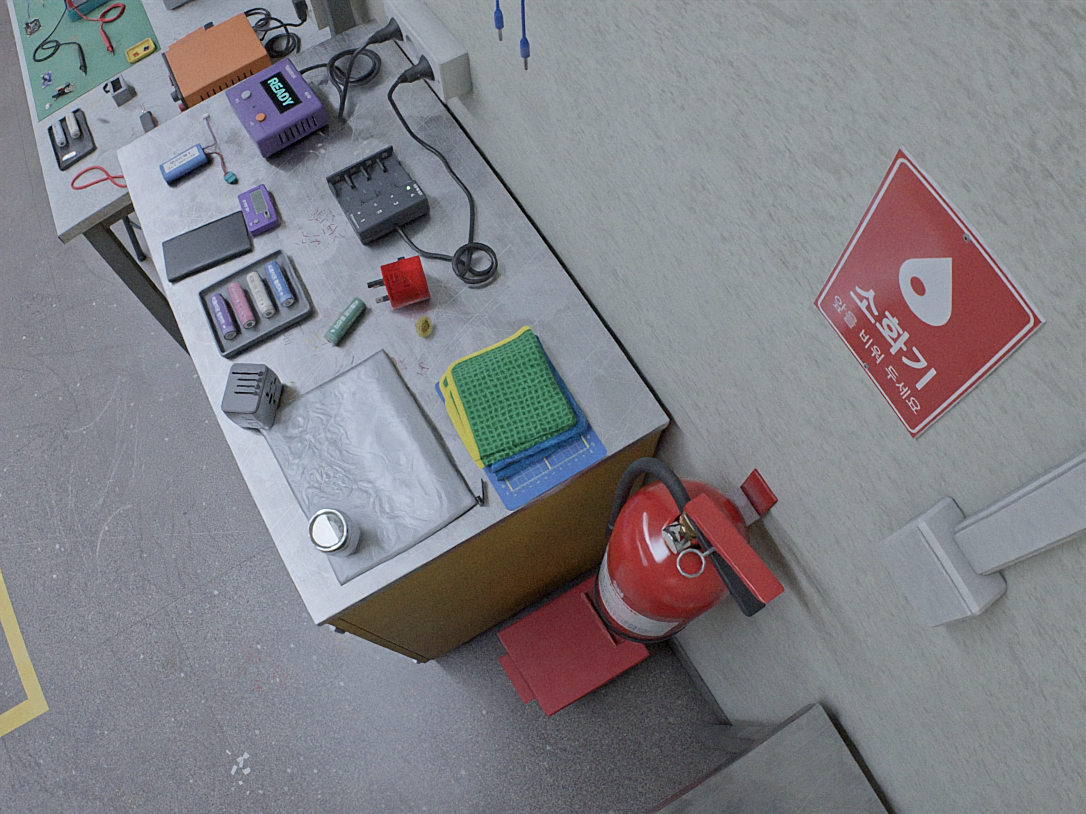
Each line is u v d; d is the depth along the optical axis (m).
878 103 0.386
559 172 0.888
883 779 0.896
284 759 1.646
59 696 1.681
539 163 0.931
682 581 0.784
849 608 0.764
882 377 0.518
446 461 0.924
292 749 1.654
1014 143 0.312
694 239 0.680
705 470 0.966
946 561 0.490
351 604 0.882
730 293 0.672
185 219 1.065
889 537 0.553
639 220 0.763
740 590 0.717
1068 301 0.329
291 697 1.695
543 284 1.015
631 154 0.700
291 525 0.913
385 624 1.094
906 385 0.495
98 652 1.722
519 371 0.941
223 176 1.083
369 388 0.955
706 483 0.838
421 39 0.945
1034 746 0.527
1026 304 0.356
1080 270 0.312
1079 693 0.446
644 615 0.887
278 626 1.750
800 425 0.677
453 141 1.098
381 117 1.117
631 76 0.618
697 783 0.913
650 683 1.701
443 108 1.120
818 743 0.910
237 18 1.288
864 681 0.815
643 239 0.779
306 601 0.882
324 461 0.937
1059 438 0.379
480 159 1.085
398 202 1.022
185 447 1.900
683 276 0.741
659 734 1.662
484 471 0.929
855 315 0.512
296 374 0.978
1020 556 0.428
